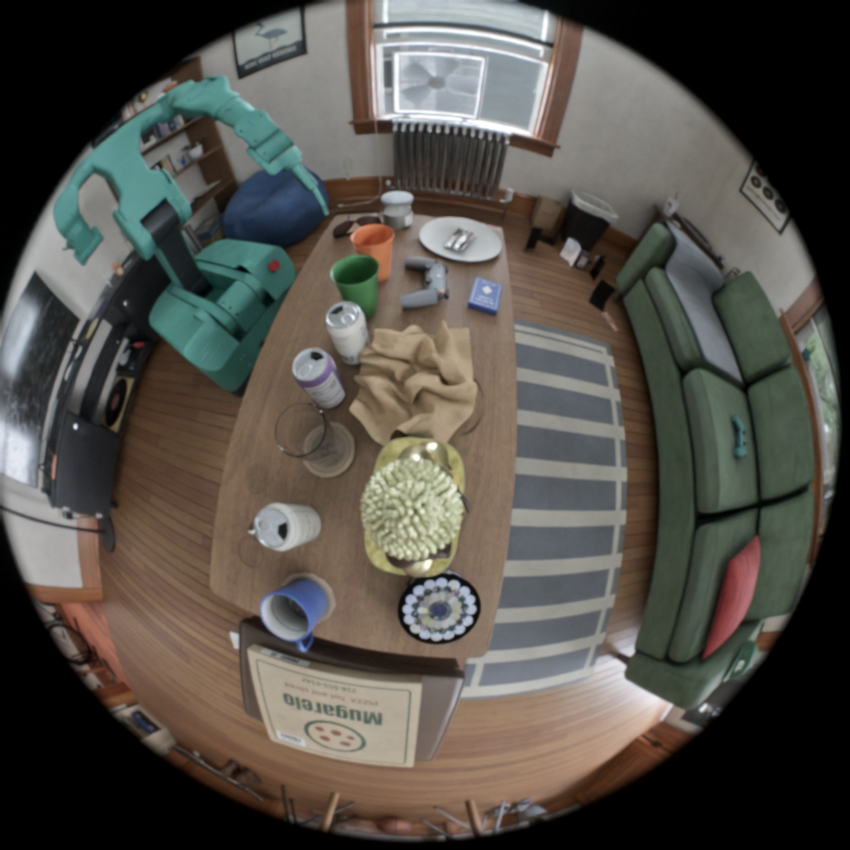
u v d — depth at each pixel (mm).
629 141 550
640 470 883
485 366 507
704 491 497
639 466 888
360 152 1112
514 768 342
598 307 1156
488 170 1086
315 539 399
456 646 339
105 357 682
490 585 378
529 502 846
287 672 321
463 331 501
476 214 1408
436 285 530
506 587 750
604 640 639
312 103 690
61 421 366
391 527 118
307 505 418
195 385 980
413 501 114
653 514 815
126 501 767
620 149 647
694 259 589
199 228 1193
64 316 332
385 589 375
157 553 710
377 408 462
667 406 766
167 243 484
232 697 493
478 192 1182
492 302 540
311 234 1319
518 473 880
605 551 774
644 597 687
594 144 713
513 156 1016
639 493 850
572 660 618
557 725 470
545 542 799
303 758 368
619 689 500
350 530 407
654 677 303
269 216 991
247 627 390
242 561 376
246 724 423
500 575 384
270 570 375
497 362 511
